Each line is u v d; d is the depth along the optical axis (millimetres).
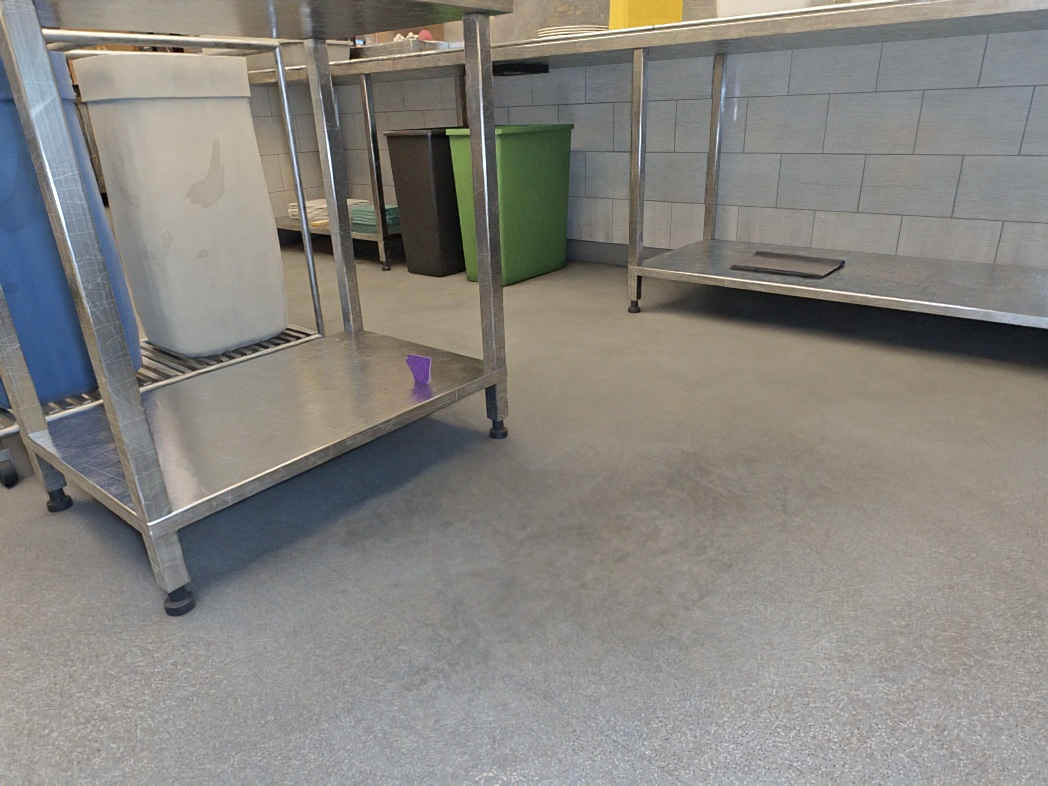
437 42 3401
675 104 2841
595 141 3130
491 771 788
